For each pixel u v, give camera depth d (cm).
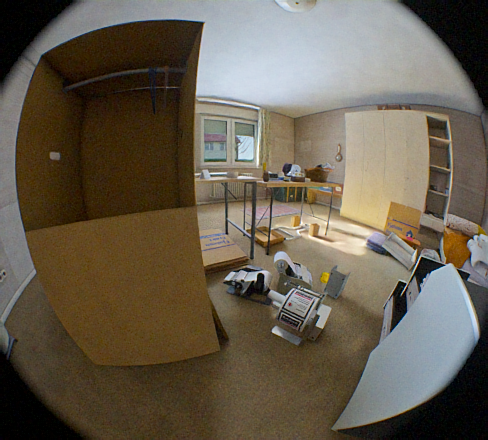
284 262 101.9
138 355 35.6
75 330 24.3
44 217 26.5
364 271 112.3
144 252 35.1
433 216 107.2
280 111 364.0
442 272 15.3
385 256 128.4
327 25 53.2
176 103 68.2
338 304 83.8
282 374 45.8
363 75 116.1
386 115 142.5
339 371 39.1
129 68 35.7
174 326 40.9
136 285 34.8
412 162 126.6
